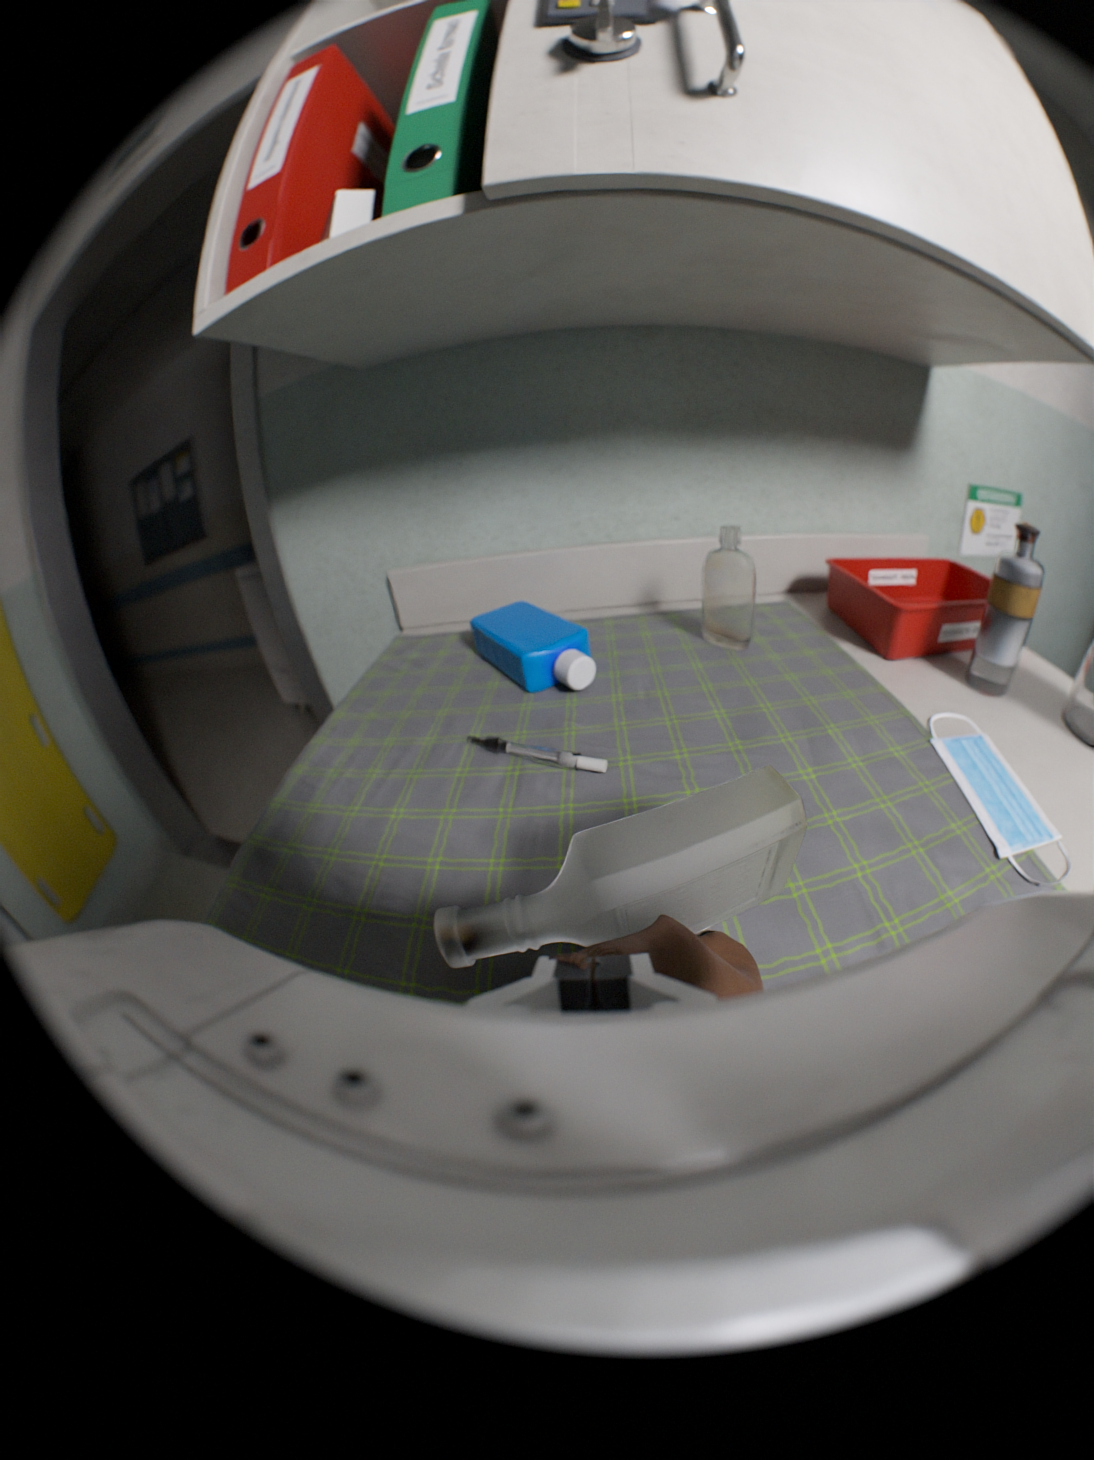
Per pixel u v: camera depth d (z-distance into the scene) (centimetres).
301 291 15.2
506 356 42.5
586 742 31.6
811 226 16.8
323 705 59.1
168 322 77.0
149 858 63.9
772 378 47.7
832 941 15.7
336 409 40.7
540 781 27.7
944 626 38.4
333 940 14.5
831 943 15.6
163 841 75.1
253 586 142.5
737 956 15.6
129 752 63.3
